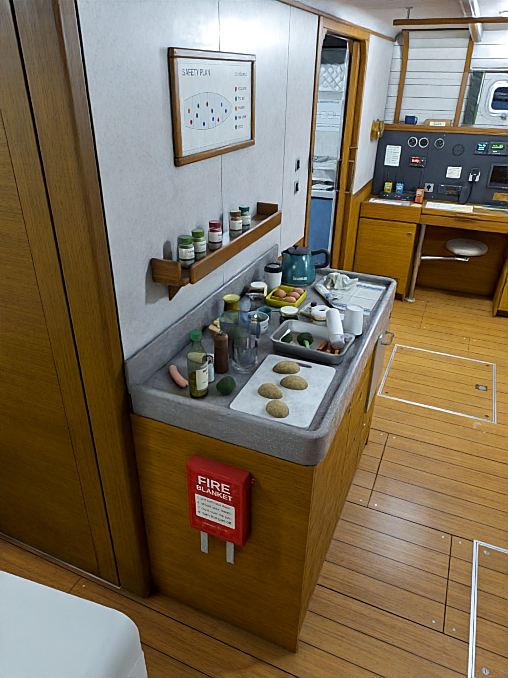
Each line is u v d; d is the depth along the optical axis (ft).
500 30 12.072
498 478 7.929
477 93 12.484
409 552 6.681
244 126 5.805
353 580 6.303
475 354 11.461
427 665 5.402
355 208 12.853
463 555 6.648
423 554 6.655
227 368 5.030
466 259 14.315
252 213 6.625
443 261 14.604
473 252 13.008
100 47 3.490
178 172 4.748
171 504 5.201
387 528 7.032
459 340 12.061
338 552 6.670
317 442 4.061
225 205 5.827
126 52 3.745
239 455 4.445
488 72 12.549
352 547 6.743
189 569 5.615
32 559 6.528
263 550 4.911
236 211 5.654
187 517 5.187
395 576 6.359
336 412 4.344
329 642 5.611
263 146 6.505
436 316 13.253
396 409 9.542
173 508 5.218
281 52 6.420
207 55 4.690
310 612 5.922
